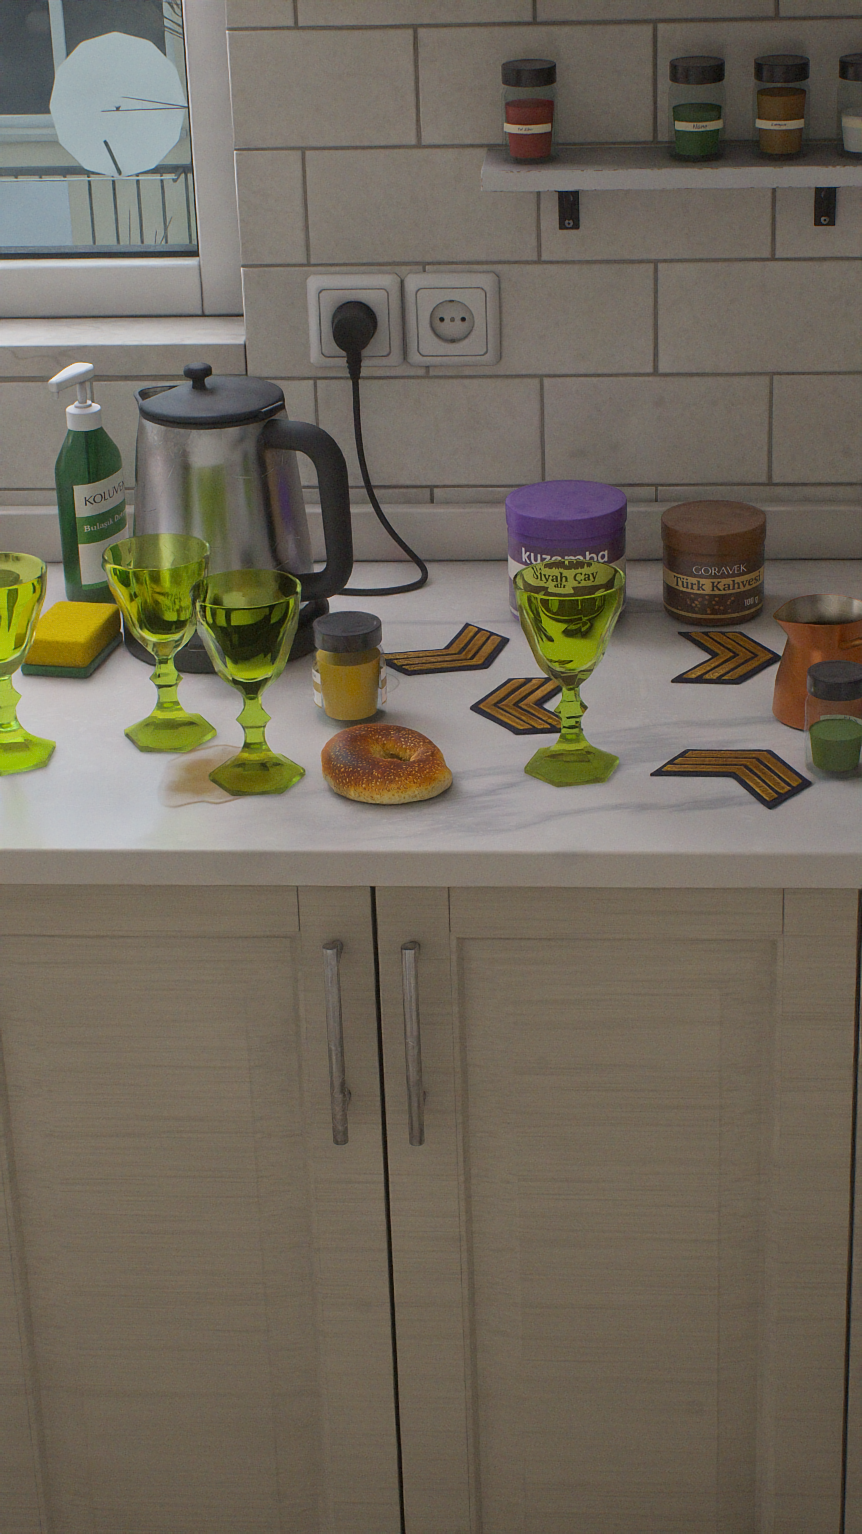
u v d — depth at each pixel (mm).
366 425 2652
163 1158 2307
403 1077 2258
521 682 2405
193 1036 2259
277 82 2531
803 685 2291
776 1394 2353
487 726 2333
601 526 2467
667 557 2508
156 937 2233
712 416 2624
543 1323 2343
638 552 2657
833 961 2188
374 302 2592
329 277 2591
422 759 2224
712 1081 2240
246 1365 2383
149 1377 2395
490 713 2351
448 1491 2418
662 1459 2389
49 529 2692
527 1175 2287
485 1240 2322
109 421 2670
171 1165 2309
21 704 2405
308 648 2480
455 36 2503
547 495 2515
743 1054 2233
